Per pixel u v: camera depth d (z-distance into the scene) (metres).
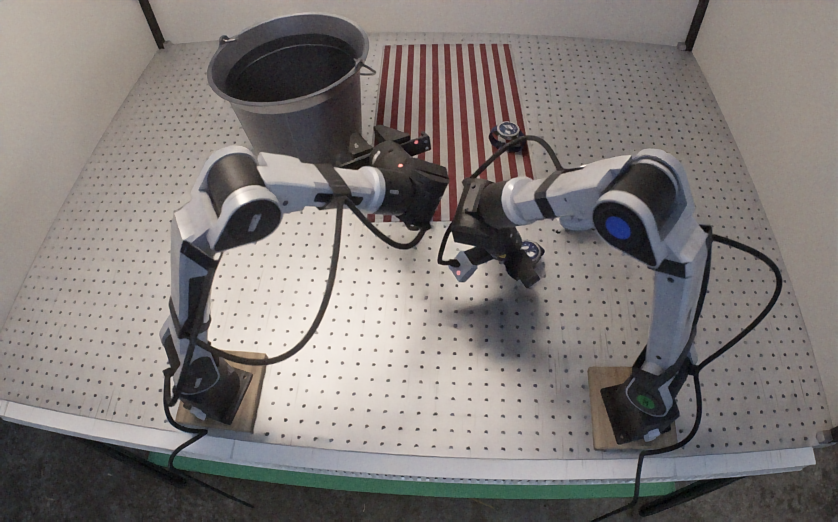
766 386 0.753
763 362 0.778
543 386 0.779
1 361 0.814
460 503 1.499
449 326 0.845
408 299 0.876
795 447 0.690
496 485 1.319
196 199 0.529
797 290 0.841
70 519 1.444
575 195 0.503
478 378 0.791
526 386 0.781
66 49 0.994
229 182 0.501
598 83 1.205
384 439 0.740
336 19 0.996
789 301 0.842
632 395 0.632
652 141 1.084
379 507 1.498
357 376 0.799
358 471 0.716
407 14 1.306
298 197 0.542
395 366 0.807
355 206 0.577
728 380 0.765
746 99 1.022
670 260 0.467
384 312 0.863
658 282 0.498
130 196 1.041
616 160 0.493
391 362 0.811
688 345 0.592
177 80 1.282
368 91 1.204
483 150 1.072
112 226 0.994
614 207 0.451
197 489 1.527
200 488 1.529
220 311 0.872
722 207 0.972
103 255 0.951
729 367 0.778
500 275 0.907
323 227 0.971
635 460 0.707
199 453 0.731
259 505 1.501
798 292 0.837
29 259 0.936
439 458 0.725
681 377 0.614
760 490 1.445
